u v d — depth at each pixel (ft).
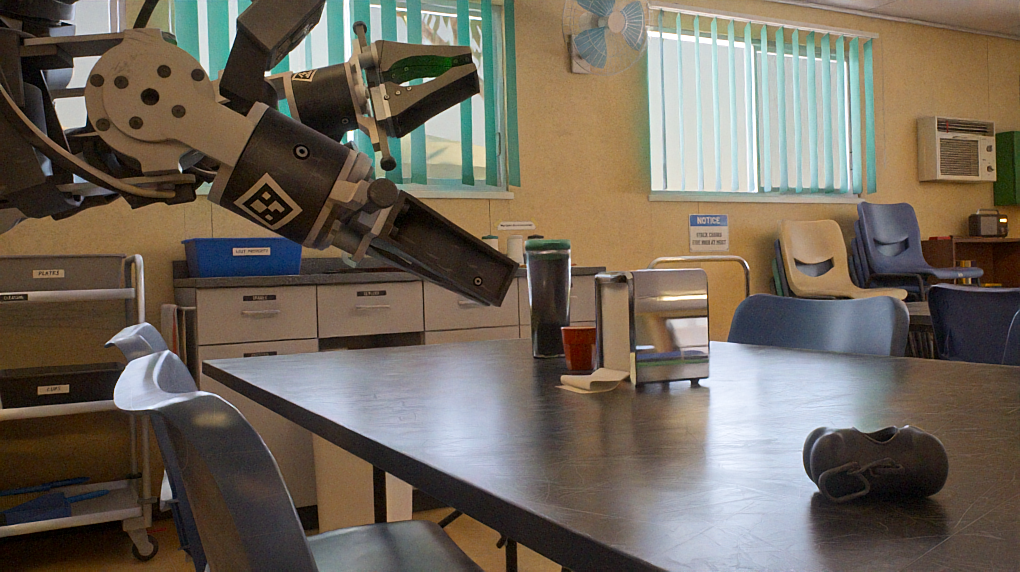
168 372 2.469
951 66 18.071
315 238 1.452
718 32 15.173
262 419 9.791
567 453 2.351
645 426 2.717
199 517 1.909
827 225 15.701
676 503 1.821
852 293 13.931
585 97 13.887
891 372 3.845
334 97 2.366
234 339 9.657
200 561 3.309
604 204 14.038
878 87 17.043
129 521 9.158
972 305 7.016
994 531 1.570
